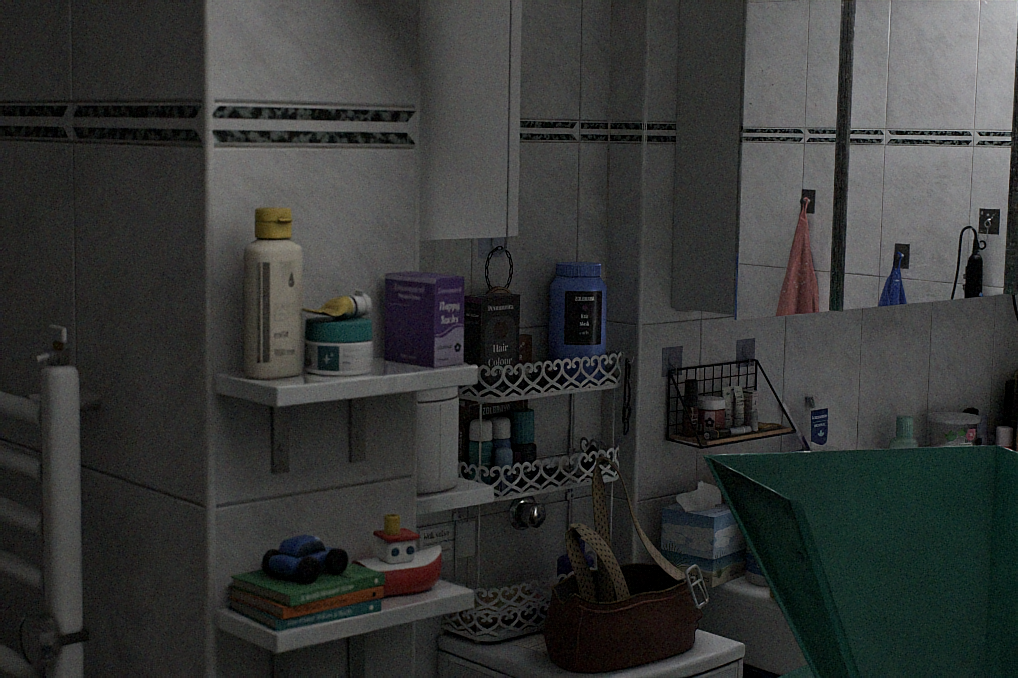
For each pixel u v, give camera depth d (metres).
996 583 2.028
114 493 1.661
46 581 1.579
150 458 1.603
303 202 1.566
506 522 3.002
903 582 2.019
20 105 1.756
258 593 1.515
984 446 2.126
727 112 2.966
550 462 2.892
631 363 3.072
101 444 1.675
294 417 1.584
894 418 3.614
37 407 1.569
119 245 1.620
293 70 1.543
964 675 1.984
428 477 1.770
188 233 1.523
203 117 1.490
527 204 2.957
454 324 1.593
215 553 1.540
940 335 3.698
